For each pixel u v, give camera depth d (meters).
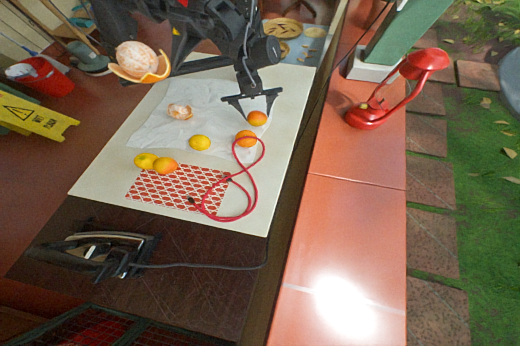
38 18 1.681
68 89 1.650
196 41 0.262
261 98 0.585
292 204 0.656
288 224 0.605
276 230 0.869
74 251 0.363
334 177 0.492
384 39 0.510
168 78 0.629
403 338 0.349
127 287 0.382
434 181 1.244
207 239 0.420
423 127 1.434
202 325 0.354
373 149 0.525
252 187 0.460
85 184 0.467
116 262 0.300
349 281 0.389
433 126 1.437
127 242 0.369
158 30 2.068
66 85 1.625
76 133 1.476
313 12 2.105
